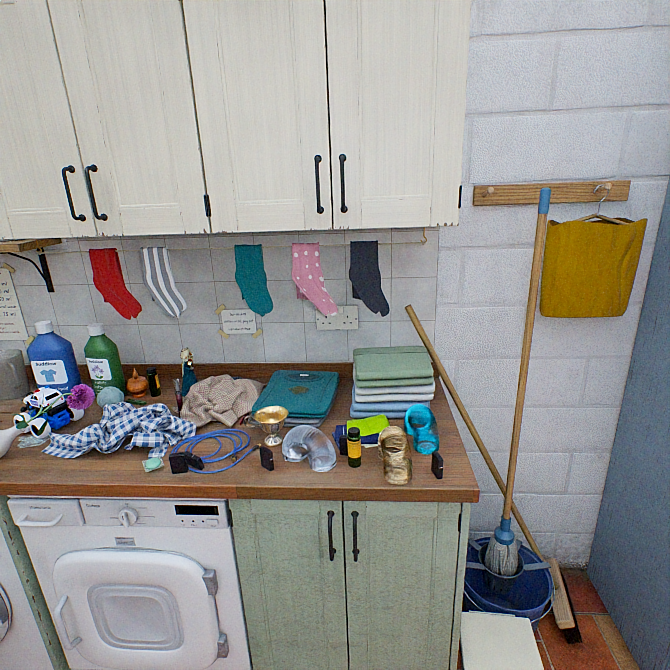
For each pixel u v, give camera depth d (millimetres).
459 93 998
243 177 1097
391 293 1485
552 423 1626
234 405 1374
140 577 1177
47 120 1076
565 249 1324
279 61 1005
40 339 1391
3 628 1302
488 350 1544
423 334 1432
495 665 1225
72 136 1085
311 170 1075
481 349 1544
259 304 1257
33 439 1277
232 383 1423
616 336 1497
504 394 1599
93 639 1276
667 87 1240
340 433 1225
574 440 1644
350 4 954
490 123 1300
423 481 1041
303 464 1120
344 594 1179
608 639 1574
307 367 1587
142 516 1151
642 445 1448
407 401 1309
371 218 1106
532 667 1217
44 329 1386
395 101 1017
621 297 1360
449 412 1337
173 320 1571
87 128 1076
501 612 1430
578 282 1350
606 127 1284
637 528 1480
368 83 1009
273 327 1555
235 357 1605
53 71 1037
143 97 1050
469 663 1233
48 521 1168
